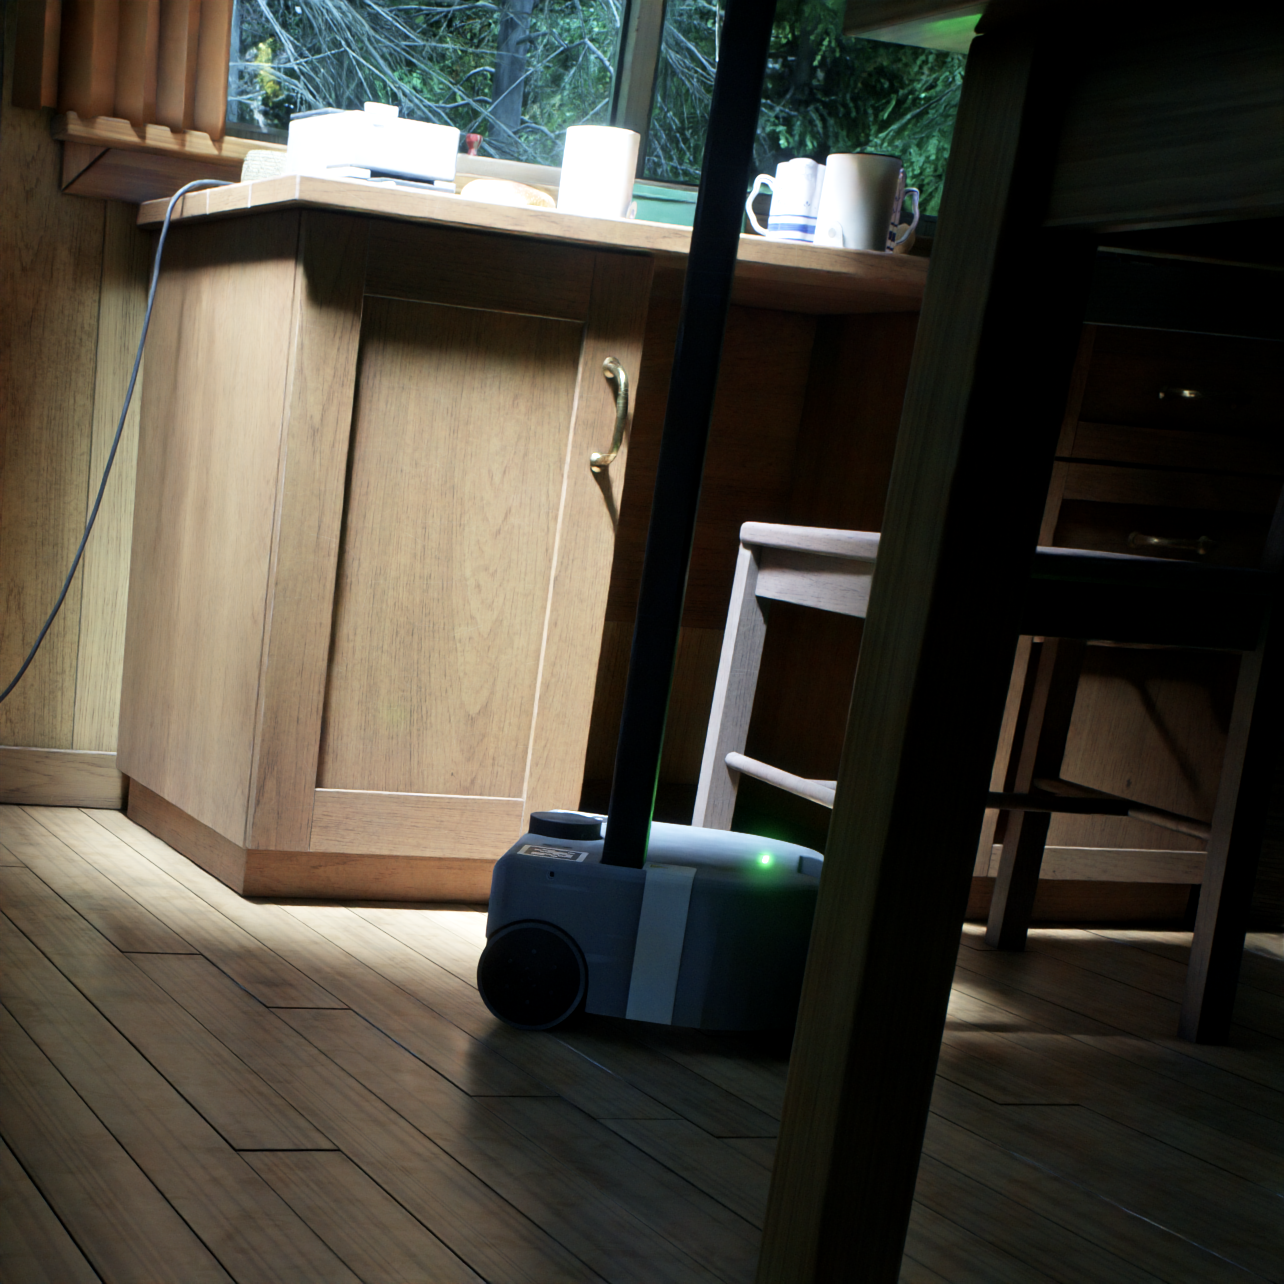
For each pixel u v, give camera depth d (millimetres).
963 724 1275
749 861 2242
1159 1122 2087
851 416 3159
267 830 2611
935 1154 1911
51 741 3138
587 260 2546
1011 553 1255
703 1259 1591
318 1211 1606
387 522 2563
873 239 2685
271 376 2533
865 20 1234
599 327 2571
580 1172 1759
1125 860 3002
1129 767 2972
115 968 2258
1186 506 2879
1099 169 1160
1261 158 1062
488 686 2657
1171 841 3025
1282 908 3168
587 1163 1784
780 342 3232
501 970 2173
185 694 2833
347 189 2417
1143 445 2835
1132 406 2824
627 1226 1642
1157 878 3025
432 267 2493
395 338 2509
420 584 2596
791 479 3295
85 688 3133
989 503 1242
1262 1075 2306
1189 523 2896
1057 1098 2134
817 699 3225
